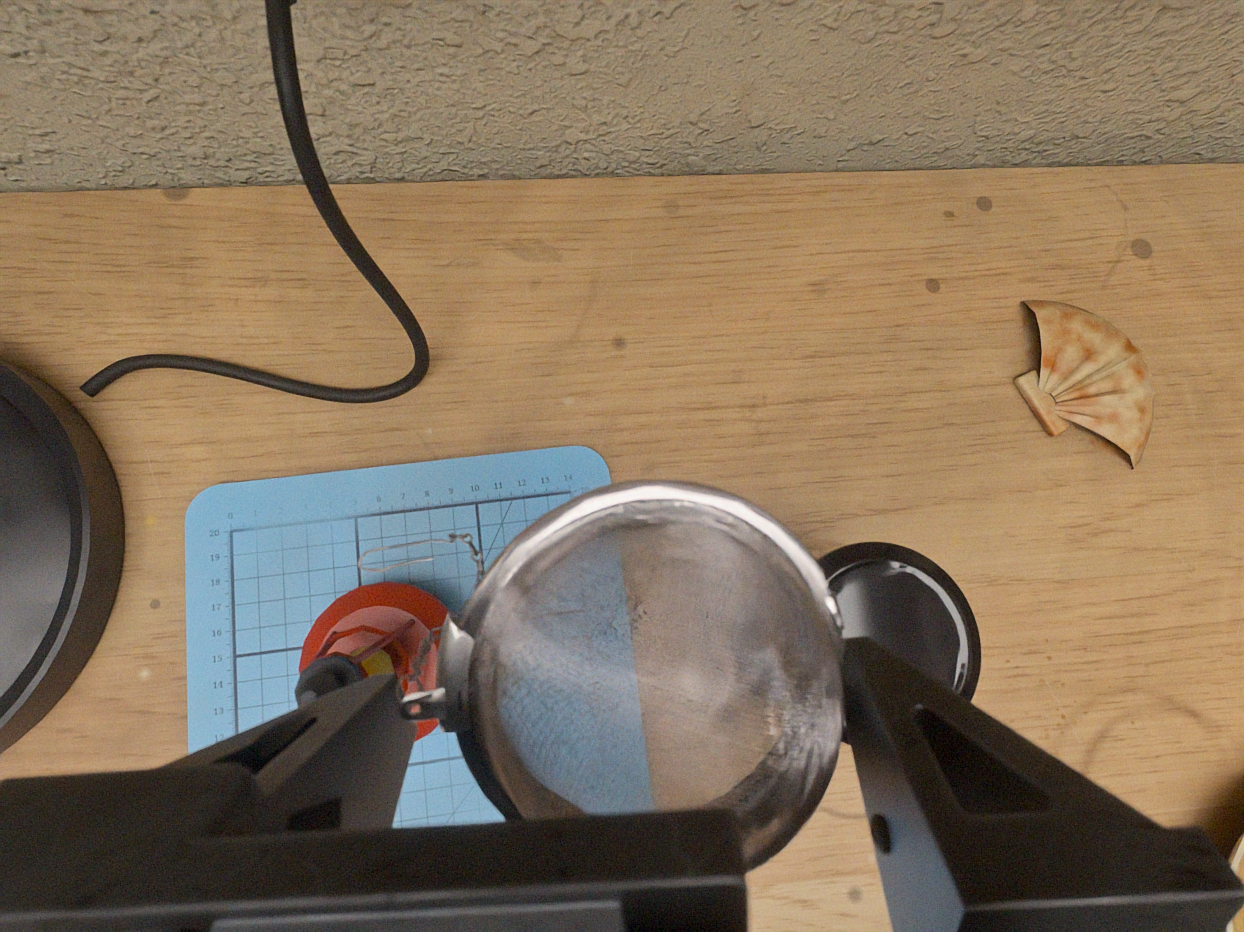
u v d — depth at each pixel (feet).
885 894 0.354
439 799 0.844
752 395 0.986
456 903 0.204
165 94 0.867
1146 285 1.069
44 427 0.844
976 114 1.026
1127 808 0.278
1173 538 0.991
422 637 0.791
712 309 1.007
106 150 0.961
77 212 0.966
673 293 1.008
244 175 1.040
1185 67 0.957
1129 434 0.975
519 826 0.218
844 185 1.064
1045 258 1.065
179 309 0.949
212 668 0.854
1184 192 1.107
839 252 1.041
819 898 0.863
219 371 0.919
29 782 0.257
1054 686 0.936
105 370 0.903
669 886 0.198
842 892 0.866
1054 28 0.868
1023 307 1.045
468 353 0.967
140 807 0.242
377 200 1.002
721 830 0.209
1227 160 1.202
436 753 0.854
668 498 0.407
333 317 0.963
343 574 0.888
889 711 0.335
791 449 0.975
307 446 0.926
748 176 1.055
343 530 0.898
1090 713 0.933
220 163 1.008
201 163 1.005
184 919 0.212
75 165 0.987
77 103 0.870
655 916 0.207
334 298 0.969
